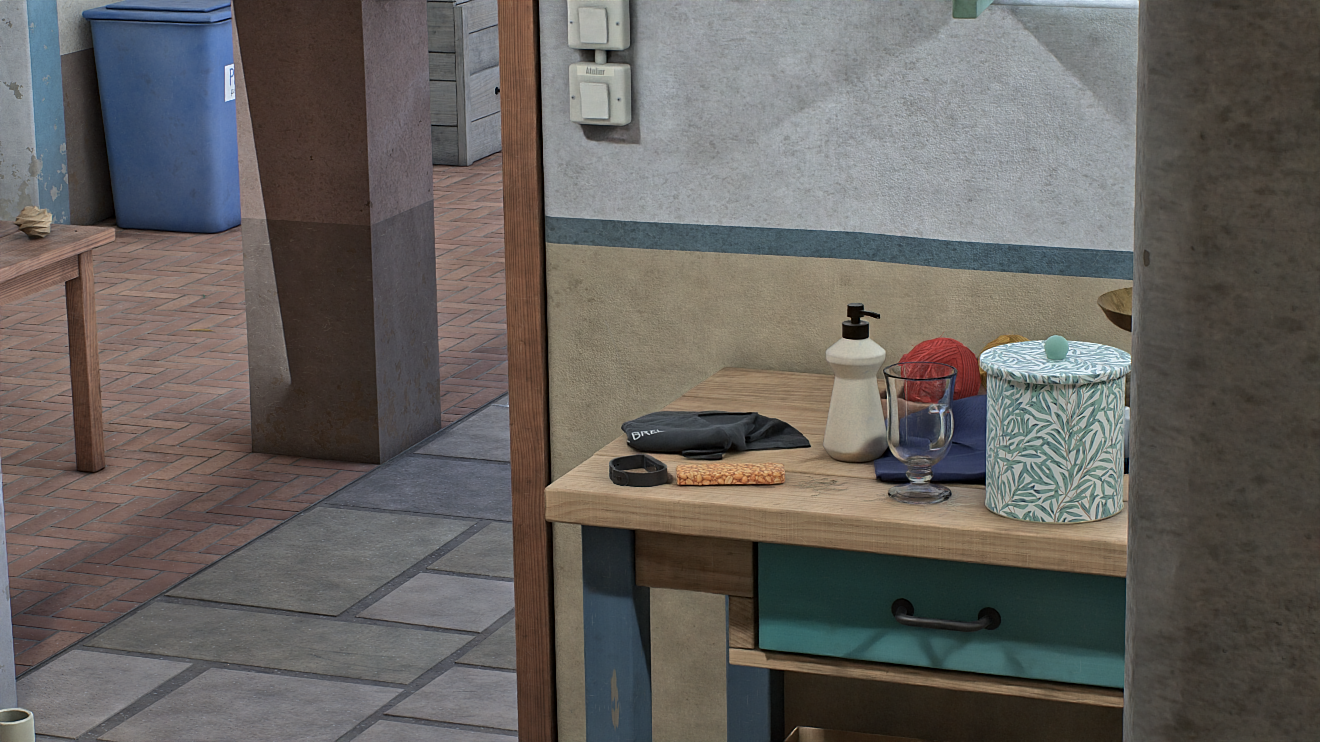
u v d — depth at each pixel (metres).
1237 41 1.046
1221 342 1.071
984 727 3.975
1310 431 1.067
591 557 3.488
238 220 8.942
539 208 4.038
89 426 6.408
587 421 4.082
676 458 3.551
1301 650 1.085
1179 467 1.089
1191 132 1.060
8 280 6.092
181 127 8.776
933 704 3.994
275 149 6.382
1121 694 3.307
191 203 8.834
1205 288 1.069
